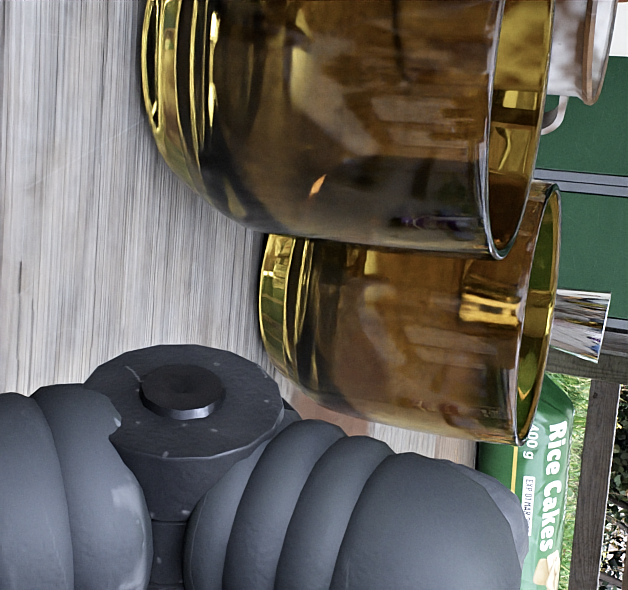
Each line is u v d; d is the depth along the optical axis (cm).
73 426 5.7
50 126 20.7
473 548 5.5
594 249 233.5
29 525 5.4
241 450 5.8
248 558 5.6
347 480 5.7
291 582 5.5
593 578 315.6
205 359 6.6
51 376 21.9
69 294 22.1
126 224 24.0
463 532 5.5
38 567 5.4
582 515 314.8
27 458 5.5
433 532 5.4
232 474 5.8
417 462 5.9
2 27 19.8
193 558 5.8
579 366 274.5
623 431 1017.9
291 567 5.5
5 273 20.4
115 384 6.2
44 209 20.9
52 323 21.7
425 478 5.7
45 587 5.5
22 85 20.0
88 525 5.5
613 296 233.0
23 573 5.4
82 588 5.6
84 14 21.4
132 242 24.3
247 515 5.6
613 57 228.4
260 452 5.9
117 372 6.3
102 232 23.0
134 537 5.6
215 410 6.1
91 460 5.6
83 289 22.6
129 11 23.0
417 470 5.8
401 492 5.6
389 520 5.5
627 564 273.6
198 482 5.7
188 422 5.9
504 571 5.6
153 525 5.8
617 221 231.2
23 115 20.1
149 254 25.2
